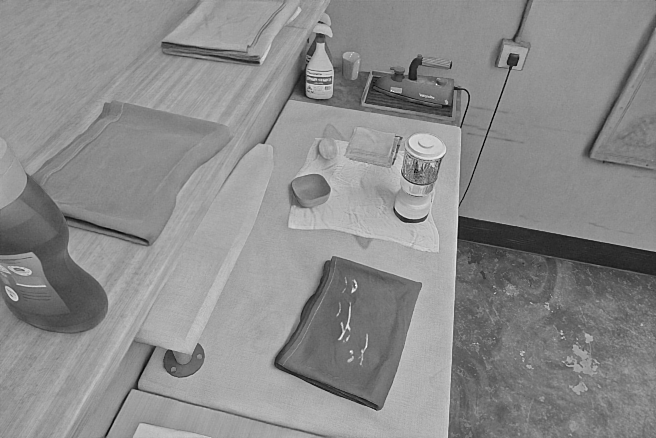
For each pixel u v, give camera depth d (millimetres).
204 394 915
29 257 316
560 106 1808
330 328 989
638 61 1588
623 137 1779
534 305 2158
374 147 1473
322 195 1317
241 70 731
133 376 941
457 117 1664
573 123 1845
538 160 1999
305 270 1140
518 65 1690
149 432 841
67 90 612
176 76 711
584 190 2053
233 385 930
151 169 538
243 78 714
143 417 877
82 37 620
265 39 750
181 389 919
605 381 1906
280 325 1031
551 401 1839
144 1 742
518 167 2046
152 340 841
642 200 2022
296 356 949
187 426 870
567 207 2138
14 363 381
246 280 1111
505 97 1832
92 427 821
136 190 515
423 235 1235
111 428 860
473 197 2217
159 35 805
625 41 1590
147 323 854
